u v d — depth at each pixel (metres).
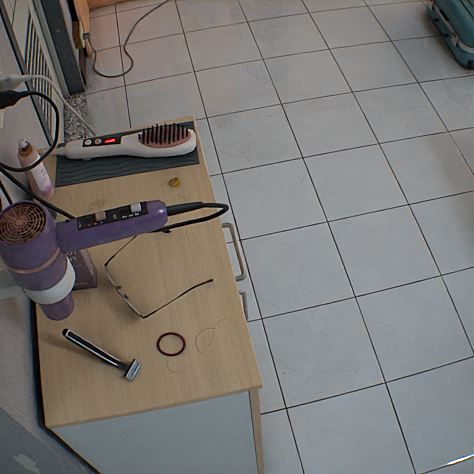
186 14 2.810
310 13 2.768
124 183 1.211
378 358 1.775
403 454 1.600
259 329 1.853
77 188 1.211
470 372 1.725
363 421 1.666
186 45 2.663
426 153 2.226
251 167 2.222
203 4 2.853
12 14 1.731
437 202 2.093
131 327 1.028
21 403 0.894
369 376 1.744
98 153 1.229
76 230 0.759
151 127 1.294
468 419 1.641
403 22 2.711
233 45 2.644
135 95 2.485
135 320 1.035
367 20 2.724
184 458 1.236
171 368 0.982
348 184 2.156
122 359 0.994
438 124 2.312
